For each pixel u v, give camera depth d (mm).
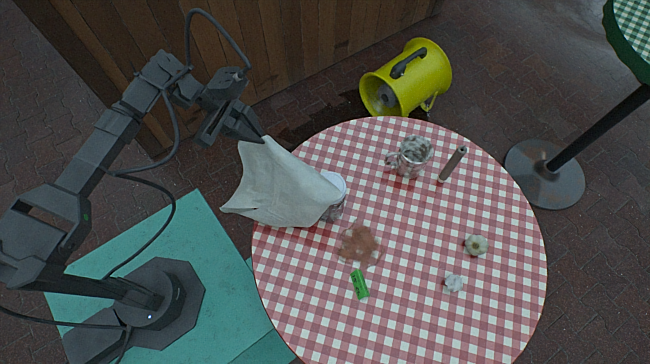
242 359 1653
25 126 2208
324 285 792
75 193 475
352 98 2338
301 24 1991
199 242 904
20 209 479
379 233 846
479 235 809
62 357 1658
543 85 2407
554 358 1684
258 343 1684
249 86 2134
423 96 2012
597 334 1732
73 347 747
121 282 683
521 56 2518
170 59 552
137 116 527
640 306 1792
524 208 879
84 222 467
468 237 821
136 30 1481
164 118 1945
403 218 863
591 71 2466
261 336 811
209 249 896
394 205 877
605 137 2230
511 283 799
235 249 897
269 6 1772
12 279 424
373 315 766
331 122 2253
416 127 979
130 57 1559
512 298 785
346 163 927
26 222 455
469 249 813
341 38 2279
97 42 1430
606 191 2068
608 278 1850
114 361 785
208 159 2124
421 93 1983
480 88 2387
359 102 2324
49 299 839
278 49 2036
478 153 945
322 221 857
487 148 2184
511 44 2568
